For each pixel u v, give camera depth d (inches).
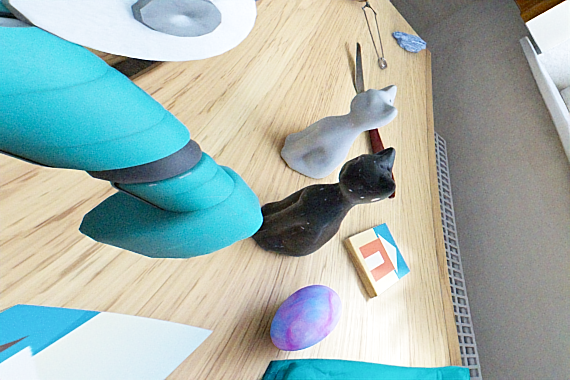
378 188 7.30
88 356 5.00
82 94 2.26
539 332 15.89
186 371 5.70
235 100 8.52
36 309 4.91
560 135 21.53
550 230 19.45
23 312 4.86
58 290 5.25
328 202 7.47
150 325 5.40
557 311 16.29
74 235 5.52
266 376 6.34
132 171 2.67
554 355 14.87
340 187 7.46
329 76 13.36
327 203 7.46
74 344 4.97
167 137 2.68
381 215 12.46
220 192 3.27
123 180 2.70
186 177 2.94
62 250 5.40
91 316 5.11
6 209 5.32
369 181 7.31
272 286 7.16
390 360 8.97
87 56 2.28
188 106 7.44
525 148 24.07
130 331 5.26
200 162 3.04
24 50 2.08
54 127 2.27
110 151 2.48
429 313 11.79
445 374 10.22
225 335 6.17
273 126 9.35
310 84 11.93
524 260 18.86
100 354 5.06
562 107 25.29
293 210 7.23
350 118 9.46
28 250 5.26
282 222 7.24
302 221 7.29
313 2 14.38
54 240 5.40
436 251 15.00
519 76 29.25
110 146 2.47
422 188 16.55
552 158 22.62
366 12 19.56
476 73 32.14
